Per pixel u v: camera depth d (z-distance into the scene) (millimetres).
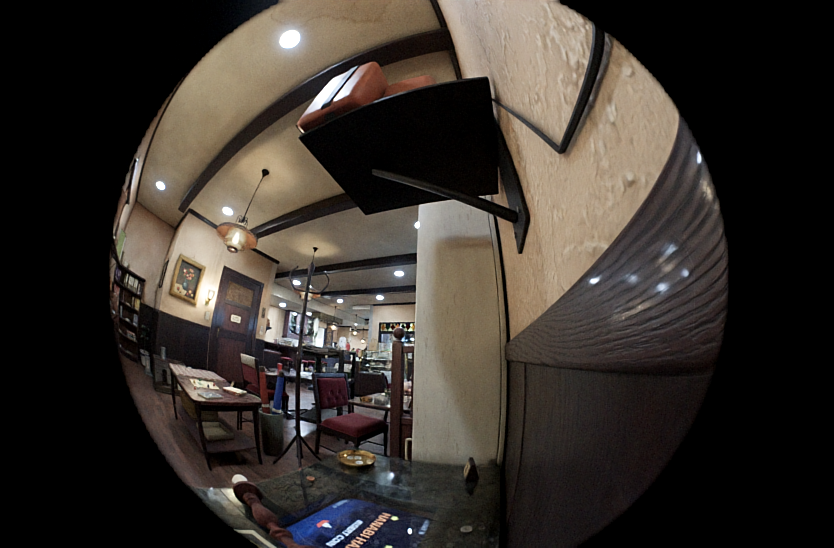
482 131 384
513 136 272
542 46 76
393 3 500
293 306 6422
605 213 91
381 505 373
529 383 306
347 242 3250
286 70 844
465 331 738
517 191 305
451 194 398
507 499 323
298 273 4270
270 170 1755
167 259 1953
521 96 173
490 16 118
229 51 409
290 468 1096
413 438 656
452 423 642
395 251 3523
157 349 1308
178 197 1681
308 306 6401
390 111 348
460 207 907
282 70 832
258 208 2307
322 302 7051
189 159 1230
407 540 229
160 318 1466
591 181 98
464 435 615
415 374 737
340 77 430
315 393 1680
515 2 52
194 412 914
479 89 292
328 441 1846
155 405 677
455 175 517
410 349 1420
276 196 2146
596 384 94
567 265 164
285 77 897
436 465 579
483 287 769
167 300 1630
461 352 718
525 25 73
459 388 678
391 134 403
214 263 2512
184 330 1862
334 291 5711
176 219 2107
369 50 777
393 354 1437
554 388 177
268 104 1071
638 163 51
